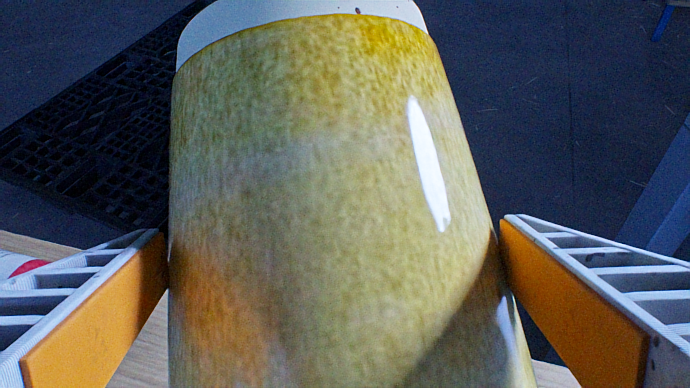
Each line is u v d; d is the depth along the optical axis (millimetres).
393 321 81
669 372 54
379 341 80
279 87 92
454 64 2046
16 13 2443
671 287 74
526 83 1943
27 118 1662
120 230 1319
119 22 2357
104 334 76
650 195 440
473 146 1698
